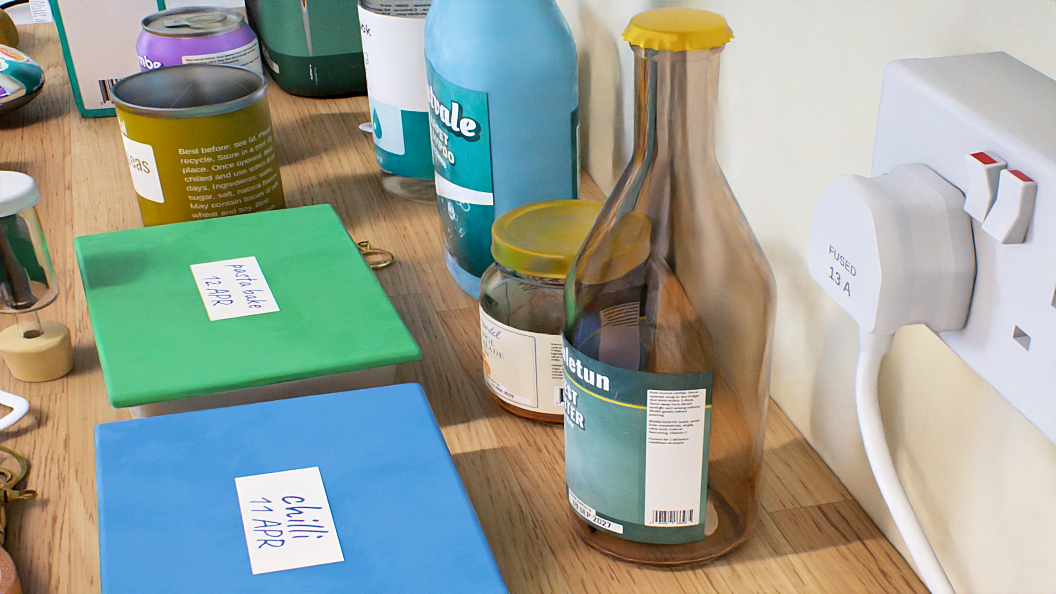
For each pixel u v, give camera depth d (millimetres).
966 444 501
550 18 665
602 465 537
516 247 605
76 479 623
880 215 390
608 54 814
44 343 682
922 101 407
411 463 546
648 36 446
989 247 388
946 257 394
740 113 641
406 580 486
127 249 710
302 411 579
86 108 992
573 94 686
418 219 847
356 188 888
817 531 583
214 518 518
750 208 652
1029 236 368
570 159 703
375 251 806
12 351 679
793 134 590
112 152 944
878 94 511
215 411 580
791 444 638
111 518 519
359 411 579
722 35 449
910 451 544
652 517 543
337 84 1013
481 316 643
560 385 633
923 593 549
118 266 694
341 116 994
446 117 698
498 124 677
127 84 786
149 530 513
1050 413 375
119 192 888
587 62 858
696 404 509
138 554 501
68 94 1041
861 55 518
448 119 696
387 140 845
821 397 617
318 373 612
